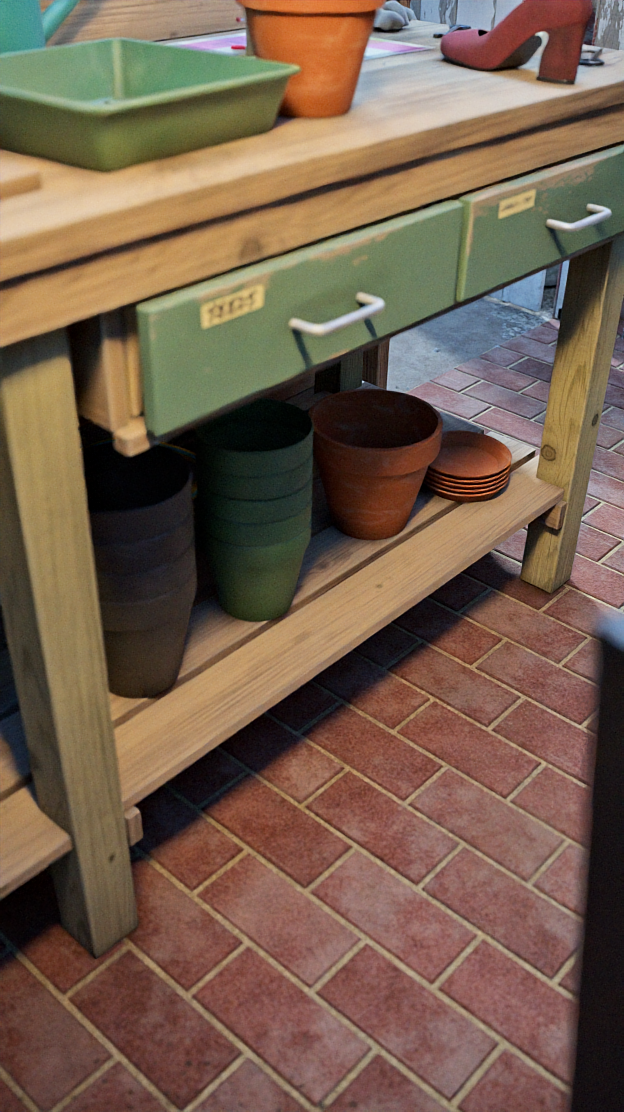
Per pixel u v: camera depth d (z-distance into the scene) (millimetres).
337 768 1565
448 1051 1199
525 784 1550
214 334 951
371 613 1516
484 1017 1235
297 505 1386
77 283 840
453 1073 1177
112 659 1305
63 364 890
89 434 1700
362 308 1099
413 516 1732
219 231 932
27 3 1192
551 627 1854
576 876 1407
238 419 1451
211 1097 1149
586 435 1766
